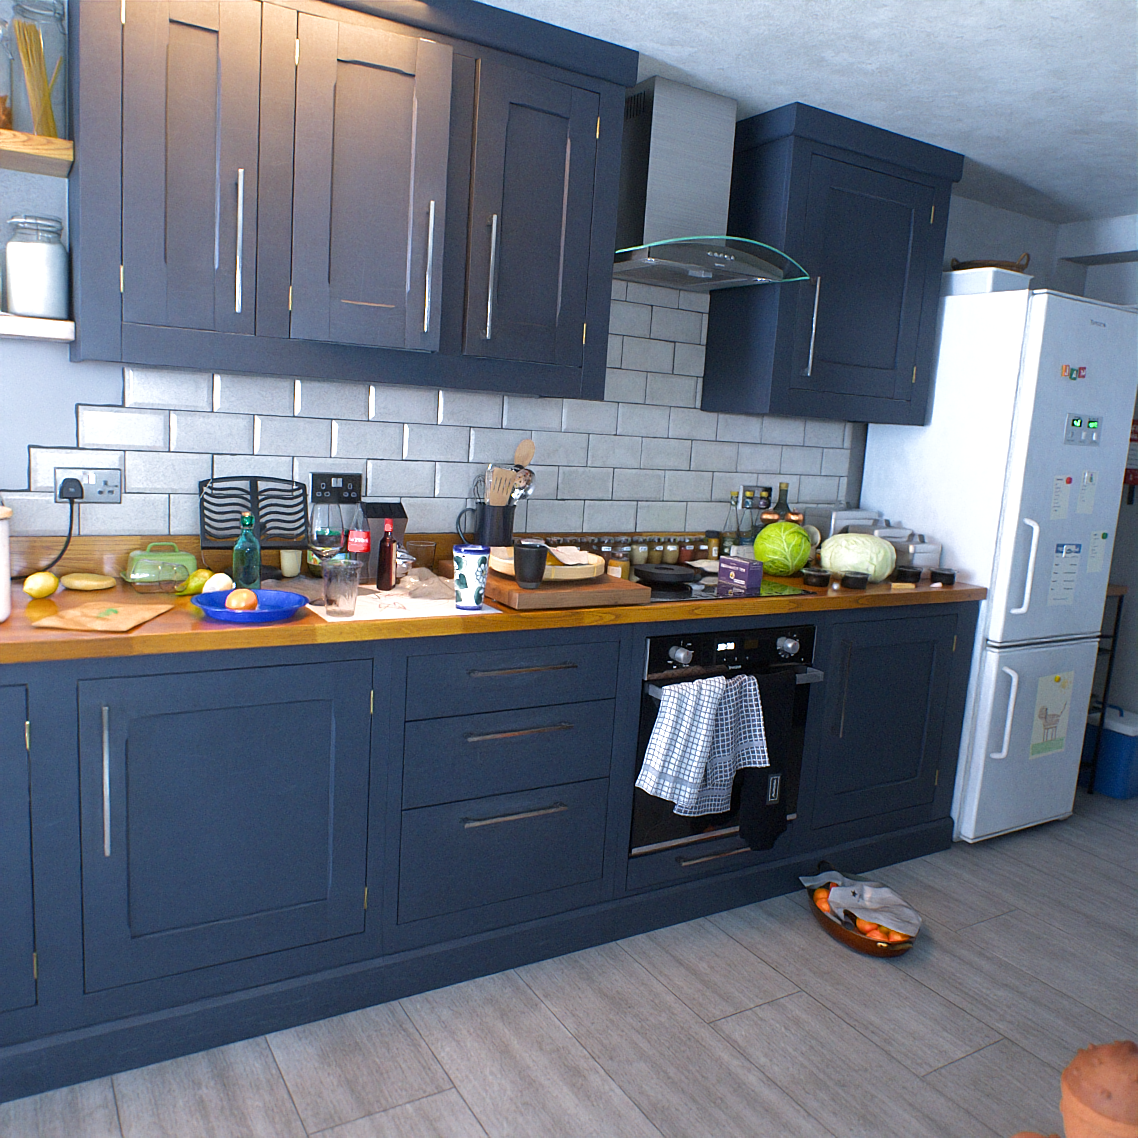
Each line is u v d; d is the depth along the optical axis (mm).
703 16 2214
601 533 3044
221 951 2005
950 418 3235
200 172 1998
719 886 2710
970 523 3179
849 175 2915
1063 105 2615
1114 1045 1639
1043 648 3239
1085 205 3656
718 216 2795
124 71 1888
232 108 2001
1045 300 2934
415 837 2200
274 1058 1994
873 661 2933
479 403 2760
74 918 1841
